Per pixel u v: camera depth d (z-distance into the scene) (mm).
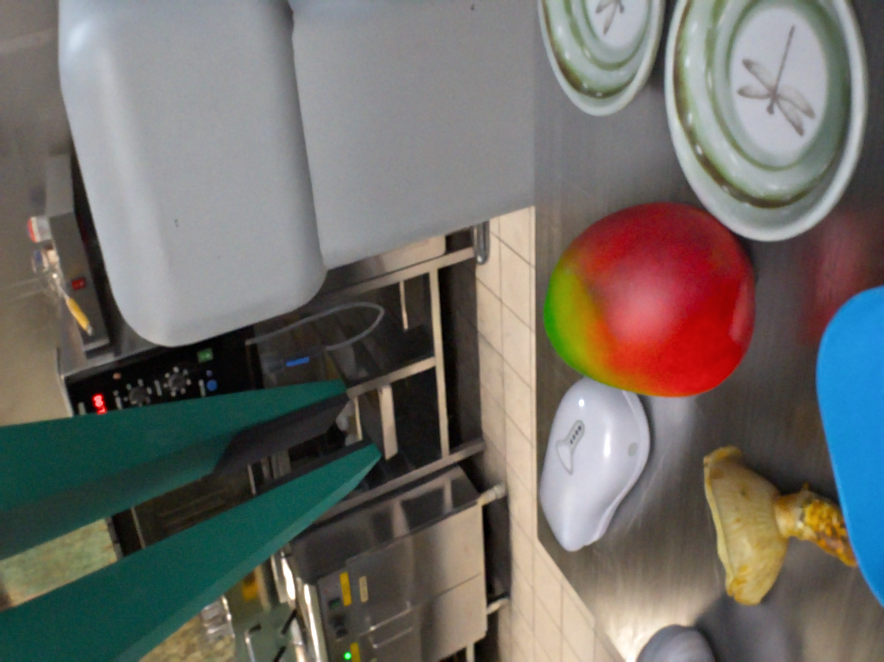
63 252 2162
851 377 251
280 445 166
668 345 300
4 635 104
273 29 501
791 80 275
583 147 422
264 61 501
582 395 426
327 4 537
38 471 120
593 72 378
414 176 590
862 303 230
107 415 133
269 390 159
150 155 489
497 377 2798
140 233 507
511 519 2988
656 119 361
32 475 119
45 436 124
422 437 3195
